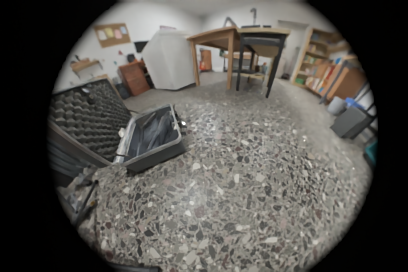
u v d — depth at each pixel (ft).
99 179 0.868
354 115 0.790
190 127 1.751
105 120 0.775
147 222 0.612
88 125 0.499
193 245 0.501
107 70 3.405
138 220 0.607
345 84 1.633
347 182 0.548
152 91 4.896
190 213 0.735
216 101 2.616
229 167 1.118
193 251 0.458
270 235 0.500
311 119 1.891
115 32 2.286
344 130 1.101
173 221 0.662
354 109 0.769
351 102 1.491
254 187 0.898
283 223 0.551
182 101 2.807
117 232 0.438
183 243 0.509
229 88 3.559
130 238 0.440
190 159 1.231
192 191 0.913
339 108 1.925
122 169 1.067
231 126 1.714
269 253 0.374
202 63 9.441
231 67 2.825
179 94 3.457
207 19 6.669
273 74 2.181
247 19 4.869
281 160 1.106
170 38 2.145
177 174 1.067
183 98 3.021
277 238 0.460
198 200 0.838
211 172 1.082
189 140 1.498
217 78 5.973
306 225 0.452
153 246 0.442
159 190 0.901
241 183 0.953
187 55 3.122
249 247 0.457
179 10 4.349
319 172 0.837
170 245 0.480
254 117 1.926
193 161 1.206
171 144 1.033
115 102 1.084
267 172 1.011
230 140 1.456
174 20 4.874
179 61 3.038
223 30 1.844
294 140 1.358
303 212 0.562
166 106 1.922
